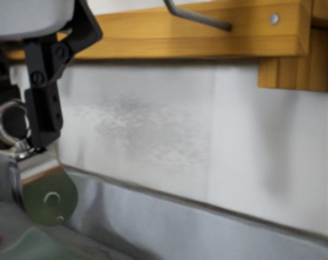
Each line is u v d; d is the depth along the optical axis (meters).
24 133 0.370
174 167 0.663
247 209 0.576
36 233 0.650
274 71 0.437
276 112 0.545
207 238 0.566
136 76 0.717
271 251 0.504
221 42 0.456
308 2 0.404
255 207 0.568
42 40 0.328
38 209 0.342
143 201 0.646
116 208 0.688
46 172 0.342
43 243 0.625
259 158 0.563
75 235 0.748
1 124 0.341
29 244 0.636
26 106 0.337
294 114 0.529
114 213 0.691
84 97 0.813
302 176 0.523
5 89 0.354
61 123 0.356
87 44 0.327
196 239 0.579
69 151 0.848
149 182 0.700
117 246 0.688
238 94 0.583
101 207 0.713
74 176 0.763
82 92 0.817
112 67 0.757
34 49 0.327
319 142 0.508
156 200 0.628
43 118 0.345
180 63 0.652
